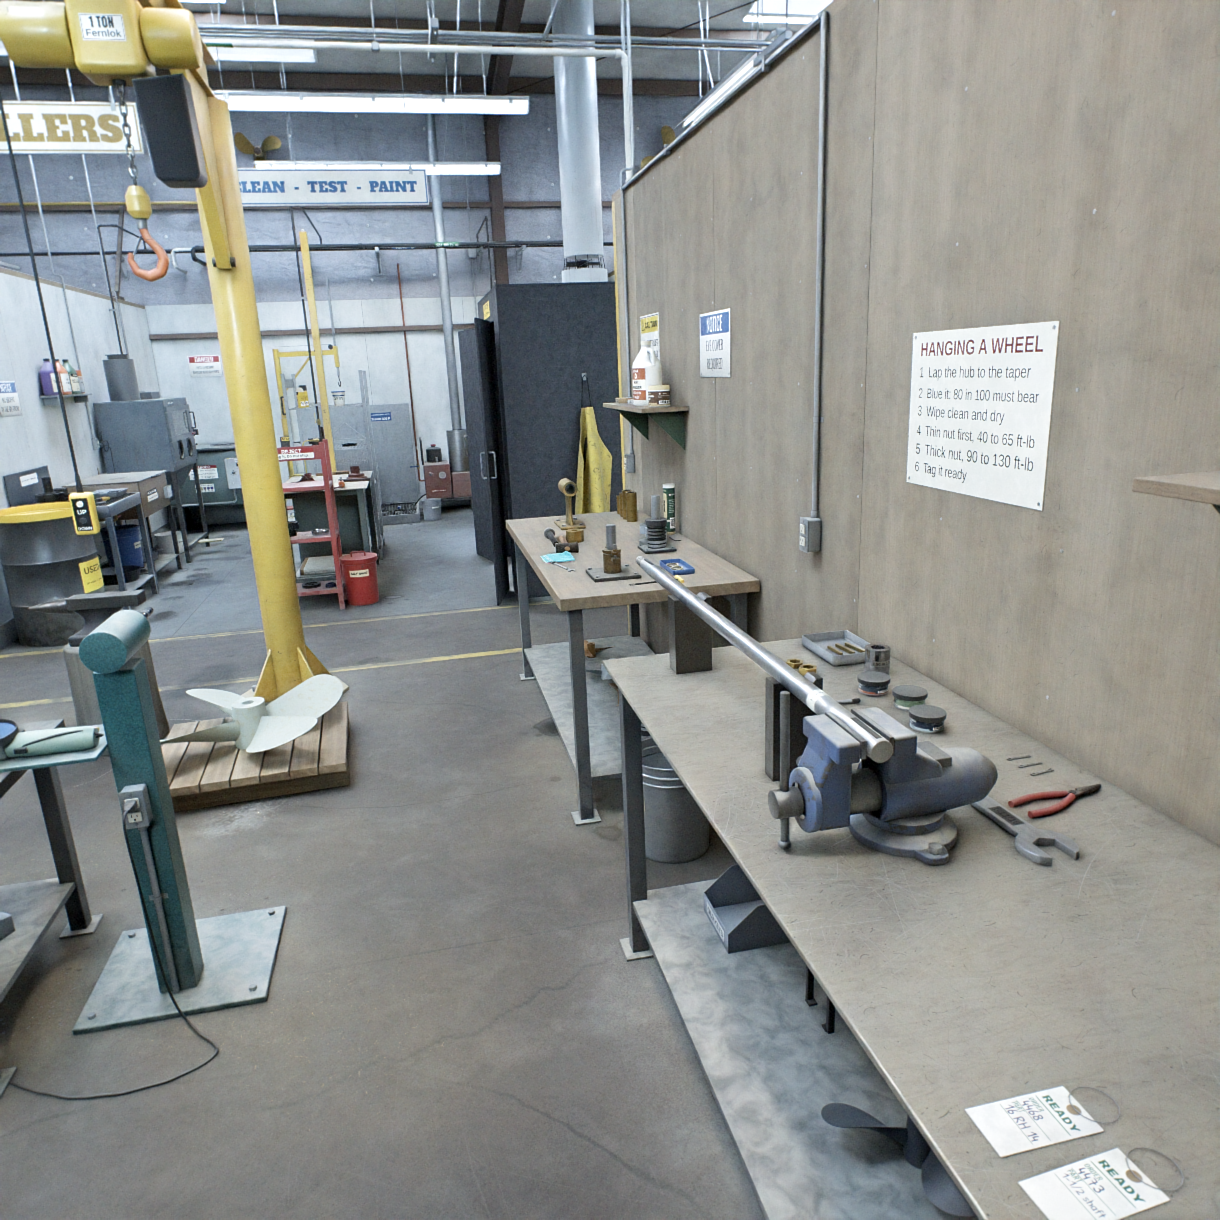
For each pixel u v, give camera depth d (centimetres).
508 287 611.0
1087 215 155.7
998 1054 100.9
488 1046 226.7
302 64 945.6
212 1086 217.9
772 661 173.2
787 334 281.8
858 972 115.4
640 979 248.9
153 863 237.4
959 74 186.0
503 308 613.8
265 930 275.6
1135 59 142.6
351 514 753.2
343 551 759.5
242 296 423.2
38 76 910.3
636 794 245.9
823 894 132.4
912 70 202.2
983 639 197.3
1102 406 156.7
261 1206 185.6
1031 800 157.2
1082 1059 99.7
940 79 192.5
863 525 245.7
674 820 300.4
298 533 667.8
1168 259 140.3
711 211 337.5
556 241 1043.6
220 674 526.8
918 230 206.1
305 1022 238.2
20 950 245.1
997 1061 99.9
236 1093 215.4
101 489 725.3
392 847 324.6
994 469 187.3
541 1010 238.6
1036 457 174.3
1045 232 166.1
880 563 238.6
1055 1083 96.6
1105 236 152.2
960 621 205.1
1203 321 135.3
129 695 226.4
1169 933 120.2
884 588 237.8
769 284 291.6
